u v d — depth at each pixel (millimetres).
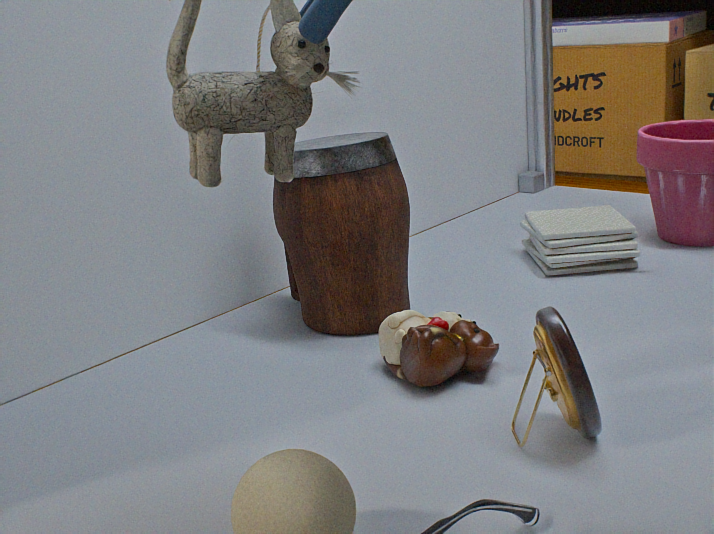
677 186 965
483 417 648
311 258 803
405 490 563
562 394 574
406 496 556
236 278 919
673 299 841
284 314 894
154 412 703
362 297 809
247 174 910
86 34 752
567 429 620
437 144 1146
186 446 644
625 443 595
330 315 819
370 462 600
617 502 530
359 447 621
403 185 823
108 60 771
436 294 912
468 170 1206
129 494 586
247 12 880
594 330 786
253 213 924
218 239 893
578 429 601
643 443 593
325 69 526
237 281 920
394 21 1048
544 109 1277
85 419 701
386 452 611
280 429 657
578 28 1698
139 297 831
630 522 510
